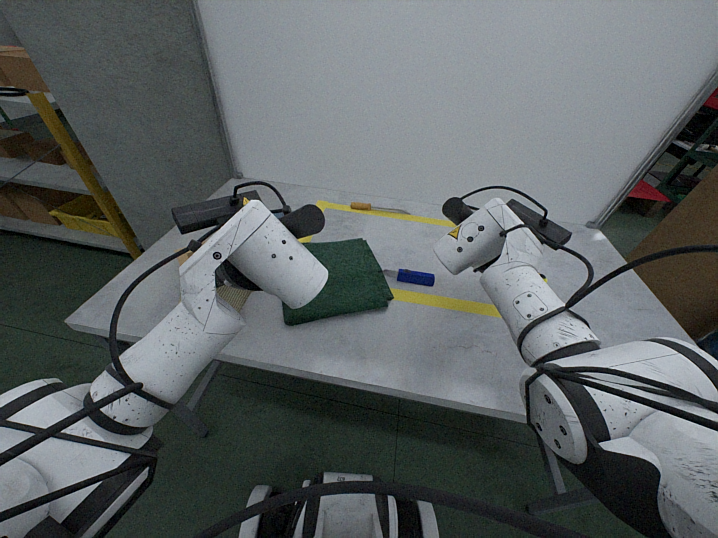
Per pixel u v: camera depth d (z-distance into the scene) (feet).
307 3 2.285
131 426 0.835
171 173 4.193
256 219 0.896
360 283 2.132
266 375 4.324
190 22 2.870
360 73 2.544
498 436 3.879
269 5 2.337
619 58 2.174
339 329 1.910
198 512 3.122
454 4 2.137
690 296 4.781
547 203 3.037
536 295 1.036
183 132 3.708
